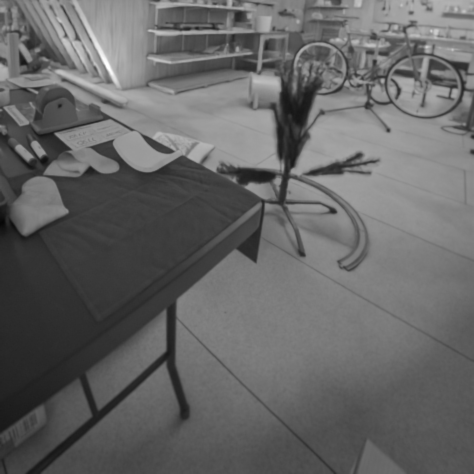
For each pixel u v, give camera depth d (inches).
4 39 187.31
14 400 8.77
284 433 25.21
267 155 87.53
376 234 54.32
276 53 218.83
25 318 11.55
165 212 19.14
